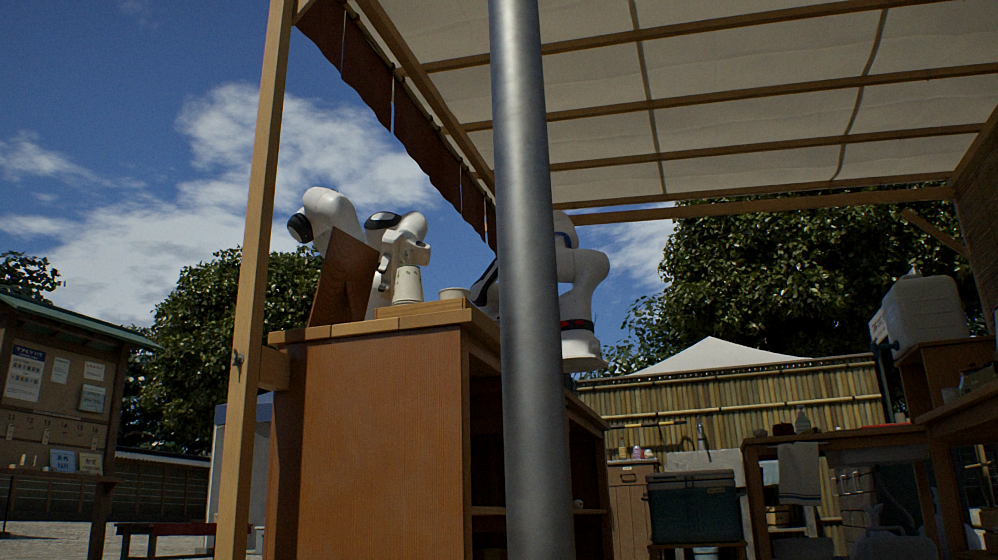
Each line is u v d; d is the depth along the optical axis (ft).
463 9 7.898
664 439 19.673
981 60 8.122
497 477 10.078
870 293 64.490
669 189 12.057
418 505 4.473
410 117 9.004
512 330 0.867
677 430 19.633
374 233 6.410
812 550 8.812
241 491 4.390
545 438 0.812
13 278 100.425
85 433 18.905
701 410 19.508
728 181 11.543
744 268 68.496
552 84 9.148
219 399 76.071
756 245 68.726
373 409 4.797
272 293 82.891
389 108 8.365
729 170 11.112
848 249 64.197
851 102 9.129
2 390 16.673
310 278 85.163
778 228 66.824
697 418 18.976
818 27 7.796
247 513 4.416
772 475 16.501
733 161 10.918
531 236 0.901
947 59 8.154
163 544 43.689
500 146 0.962
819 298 65.150
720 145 10.593
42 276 99.964
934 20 7.481
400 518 4.483
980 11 7.263
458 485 4.431
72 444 18.459
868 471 12.678
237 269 81.629
